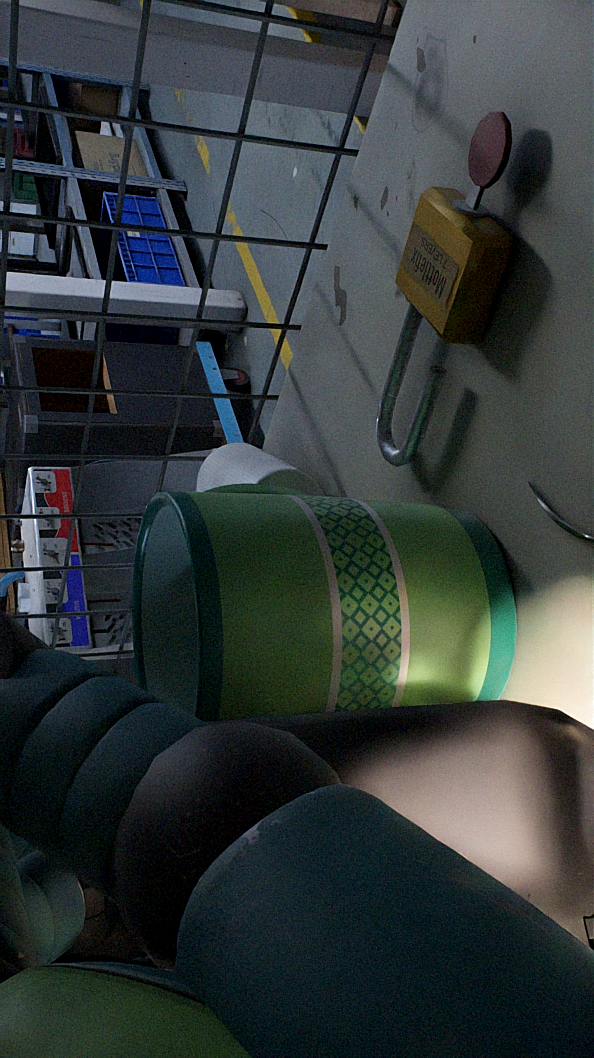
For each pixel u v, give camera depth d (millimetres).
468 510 345
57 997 72
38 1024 70
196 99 3791
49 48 1950
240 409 3379
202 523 288
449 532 320
